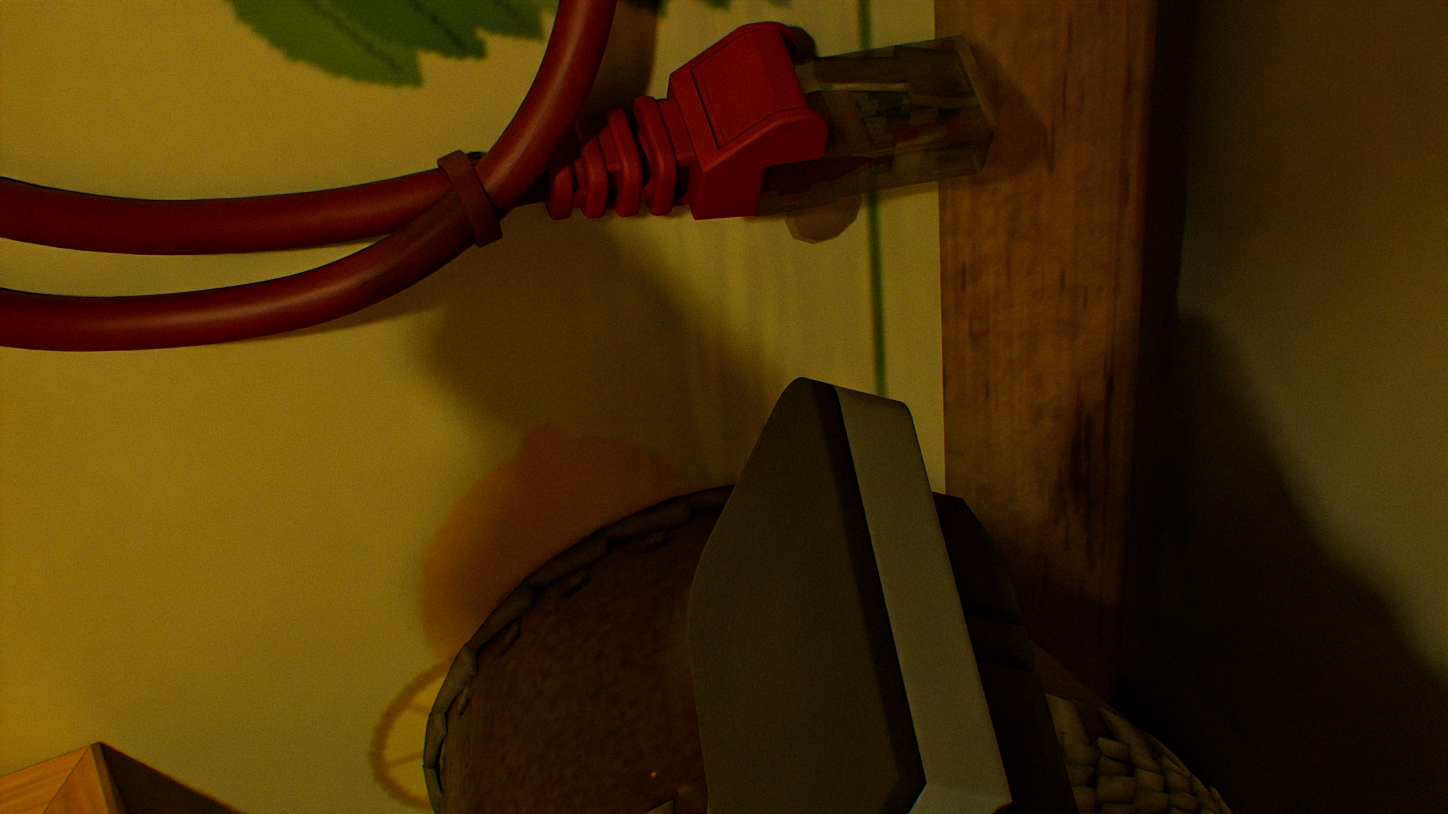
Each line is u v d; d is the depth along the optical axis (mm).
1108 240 288
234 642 277
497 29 241
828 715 151
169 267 245
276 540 271
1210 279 314
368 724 293
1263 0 280
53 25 225
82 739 278
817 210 268
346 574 277
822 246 272
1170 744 372
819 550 159
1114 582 325
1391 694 300
